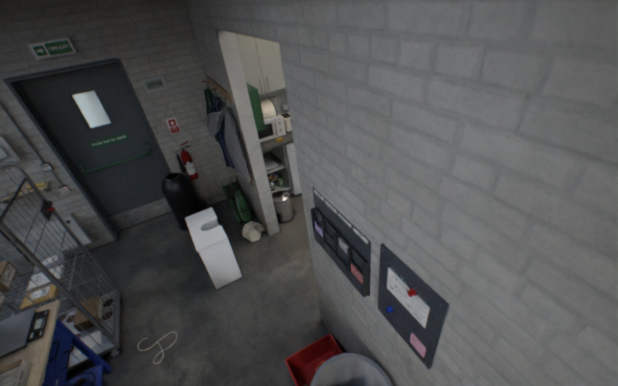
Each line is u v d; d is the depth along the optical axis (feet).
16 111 9.401
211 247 9.184
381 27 2.474
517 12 1.575
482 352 2.812
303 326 8.679
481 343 2.780
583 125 1.495
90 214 11.930
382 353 5.215
